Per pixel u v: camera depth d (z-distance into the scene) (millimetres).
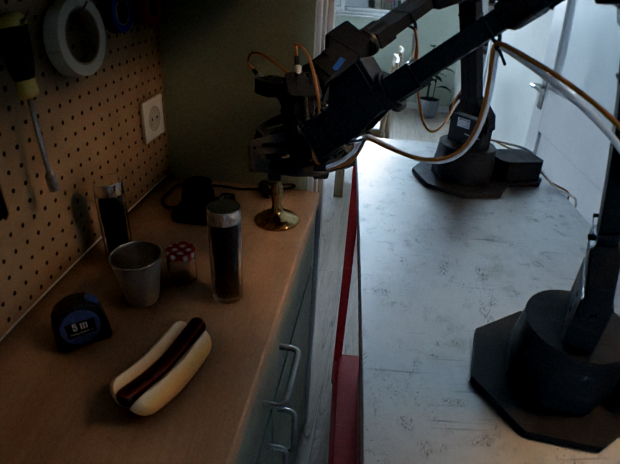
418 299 625
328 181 3246
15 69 480
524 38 2459
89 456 433
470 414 458
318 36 874
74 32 619
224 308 655
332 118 499
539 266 708
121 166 817
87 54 622
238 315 643
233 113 946
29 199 581
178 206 887
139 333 599
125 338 589
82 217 714
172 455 446
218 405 507
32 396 491
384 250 731
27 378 513
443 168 955
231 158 999
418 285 653
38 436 445
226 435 472
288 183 990
